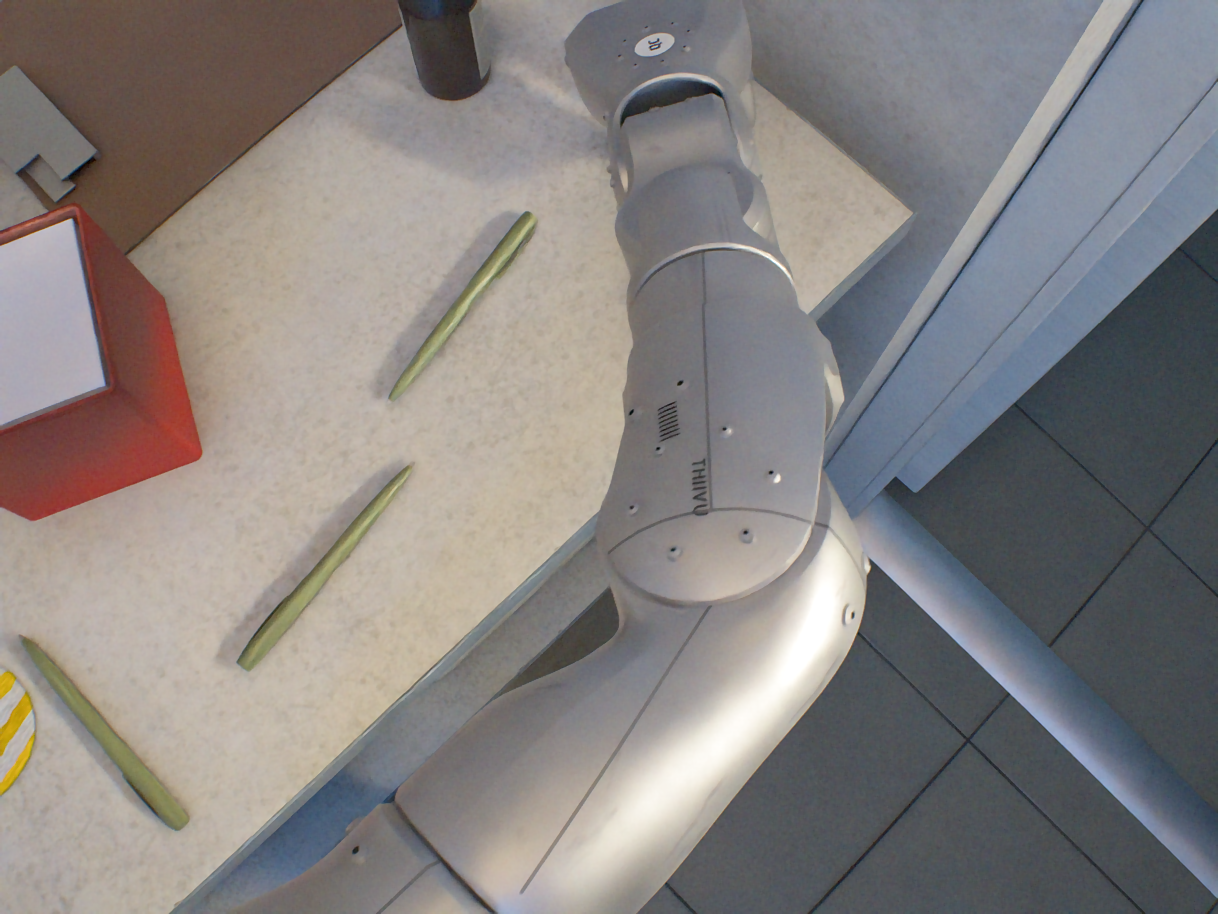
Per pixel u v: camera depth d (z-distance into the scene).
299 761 0.495
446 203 0.583
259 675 0.506
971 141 0.551
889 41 0.543
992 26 0.478
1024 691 1.334
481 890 0.233
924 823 1.291
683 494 0.281
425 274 0.570
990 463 1.431
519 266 0.572
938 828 1.289
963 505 1.413
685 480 0.284
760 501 0.276
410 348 0.557
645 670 0.263
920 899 1.264
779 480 0.280
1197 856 1.269
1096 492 1.420
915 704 1.335
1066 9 0.436
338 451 0.540
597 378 0.554
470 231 0.578
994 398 1.067
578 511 0.533
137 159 0.588
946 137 0.565
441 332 0.550
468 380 0.552
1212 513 1.413
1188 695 1.339
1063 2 0.434
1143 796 1.293
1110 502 1.416
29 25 0.618
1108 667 1.350
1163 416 1.455
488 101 0.603
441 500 0.533
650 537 0.279
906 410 1.030
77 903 0.472
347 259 0.572
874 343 0.805
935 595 1.369
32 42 0.614
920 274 0.686
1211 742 1.320
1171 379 1.472
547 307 0.565
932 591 1.370
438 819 0.244
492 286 0.568
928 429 1.022
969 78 0.517
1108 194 0.609
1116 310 1.502
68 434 0.456
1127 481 1.426
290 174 0.588
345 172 0.589
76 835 0.481
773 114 0.603
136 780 0.481
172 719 0.499
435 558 0.525
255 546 0.525
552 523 0.531
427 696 1.195
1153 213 0.712
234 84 0.603
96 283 0.454
